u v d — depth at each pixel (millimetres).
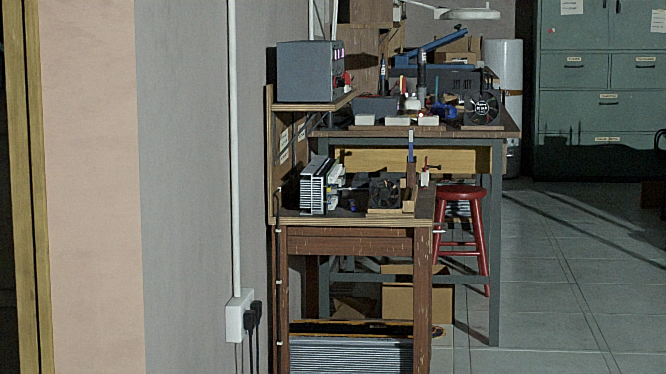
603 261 5258
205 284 2280
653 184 6766
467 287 4755
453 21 8278
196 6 2170
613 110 7762
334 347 3098
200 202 2225
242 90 2665
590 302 4485
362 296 4608
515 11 8215
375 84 4600
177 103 2027
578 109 7789
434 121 3785
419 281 2972
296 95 2938
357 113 3932
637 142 7777
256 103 2861
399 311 4166
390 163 3937
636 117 7751
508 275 4977
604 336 3996
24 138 1794
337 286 4786
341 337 3127
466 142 3782
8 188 2291
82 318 1831
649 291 4663
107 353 1835
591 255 5395
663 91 7703
